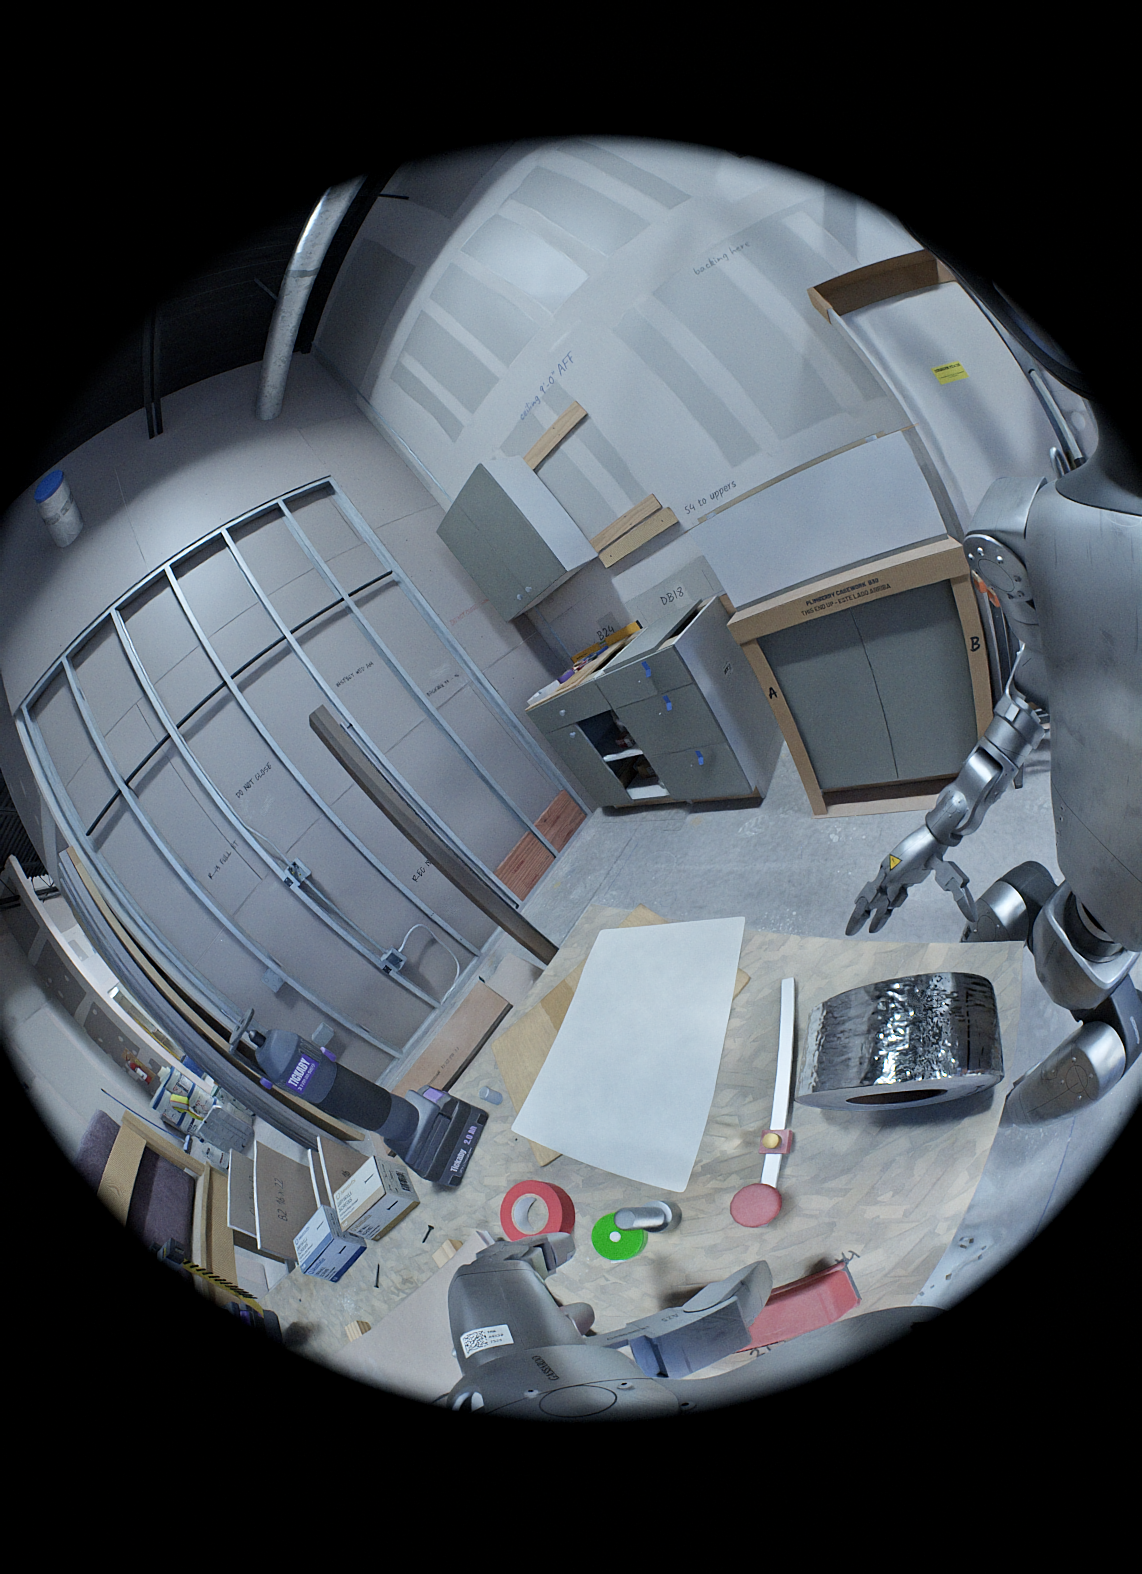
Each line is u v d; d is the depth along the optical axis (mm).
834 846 1251
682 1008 340
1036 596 100
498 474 1515
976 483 565
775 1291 64
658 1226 151
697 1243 133
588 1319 59
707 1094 252
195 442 911
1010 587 131
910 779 1154
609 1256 141
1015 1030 112
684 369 951
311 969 1521
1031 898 209
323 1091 230
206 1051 854
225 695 1381
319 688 1732
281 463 1388
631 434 1303
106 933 667
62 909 1930
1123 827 62
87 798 777
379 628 1969
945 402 442
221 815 1337
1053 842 555
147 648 1041
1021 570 110
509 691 2379
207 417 902
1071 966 116
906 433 678
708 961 370
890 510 648
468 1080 405
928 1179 81
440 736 2172
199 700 1280
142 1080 1691
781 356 721
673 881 1696
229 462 1138
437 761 2146
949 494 632
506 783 2419
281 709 1590
